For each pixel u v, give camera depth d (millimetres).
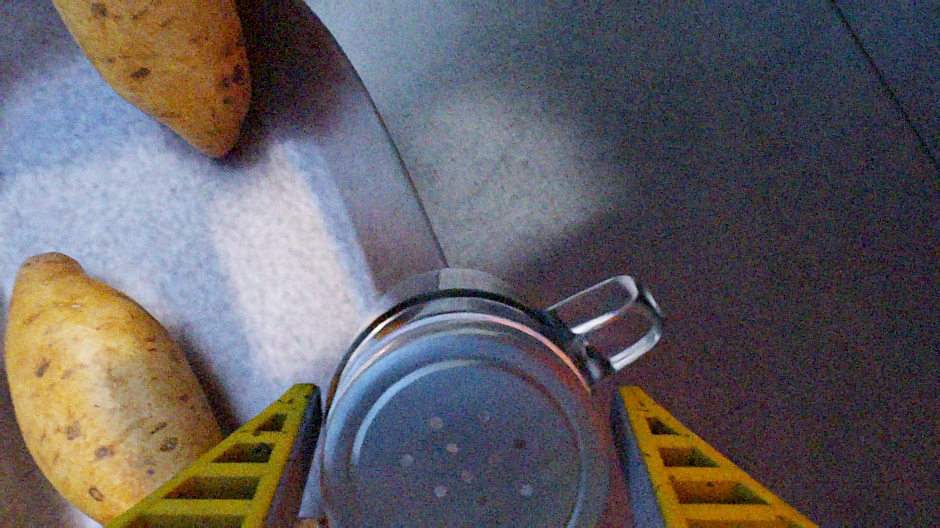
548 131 305
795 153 317
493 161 300
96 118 279
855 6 323
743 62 322
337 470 124
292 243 283
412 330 133
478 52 308
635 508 127
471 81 305
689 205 307
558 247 297
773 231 310
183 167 283
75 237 273
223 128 263
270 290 279
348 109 273
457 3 310
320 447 271
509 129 303
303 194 287
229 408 269
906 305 311
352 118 273
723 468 123
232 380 271
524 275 293
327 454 124
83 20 228
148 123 283
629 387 147
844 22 332
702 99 317
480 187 297
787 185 314
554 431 125
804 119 321
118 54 233
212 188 283
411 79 302
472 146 300
